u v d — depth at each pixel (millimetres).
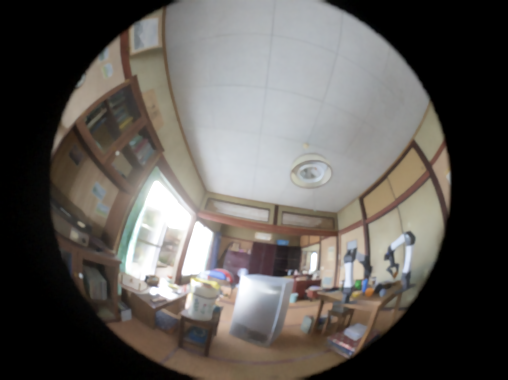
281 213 2872
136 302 418
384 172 1352
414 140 542
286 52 623
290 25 344
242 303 913
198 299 574
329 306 1377
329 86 789
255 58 732
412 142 598
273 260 4084
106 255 321
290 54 632
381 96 549
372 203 1665
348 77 611
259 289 956
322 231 2600
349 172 1659
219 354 287
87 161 320
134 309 354
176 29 321
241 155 1882
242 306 888
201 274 2388
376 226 1418
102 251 315
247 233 5197
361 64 405
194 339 352
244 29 451
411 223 604
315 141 1407
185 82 968
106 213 552
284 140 1515
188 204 2252
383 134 899
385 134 880
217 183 2679
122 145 518
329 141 1341
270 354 328
